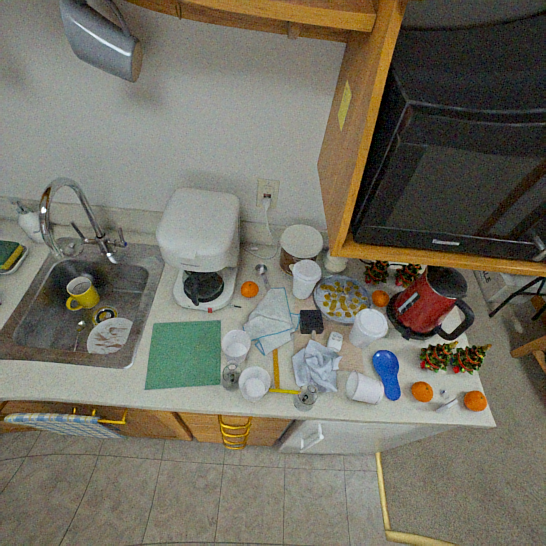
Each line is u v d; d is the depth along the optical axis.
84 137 0.866
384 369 0.927
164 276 1.047
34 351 0.854
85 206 0.899
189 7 0.612
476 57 0.543
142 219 1.095
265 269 1.099
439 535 1.452
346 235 0.647
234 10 0.472
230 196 0.870
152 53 0.692
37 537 1.342
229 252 0.802
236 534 1.365
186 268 0.800
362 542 1.397
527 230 0.571
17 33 0.705
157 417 1.049
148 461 1.493
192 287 0.852
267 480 1.499
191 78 0.732
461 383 0.929
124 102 0.783
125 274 1.099
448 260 0.634
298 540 1.375
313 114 0.794
